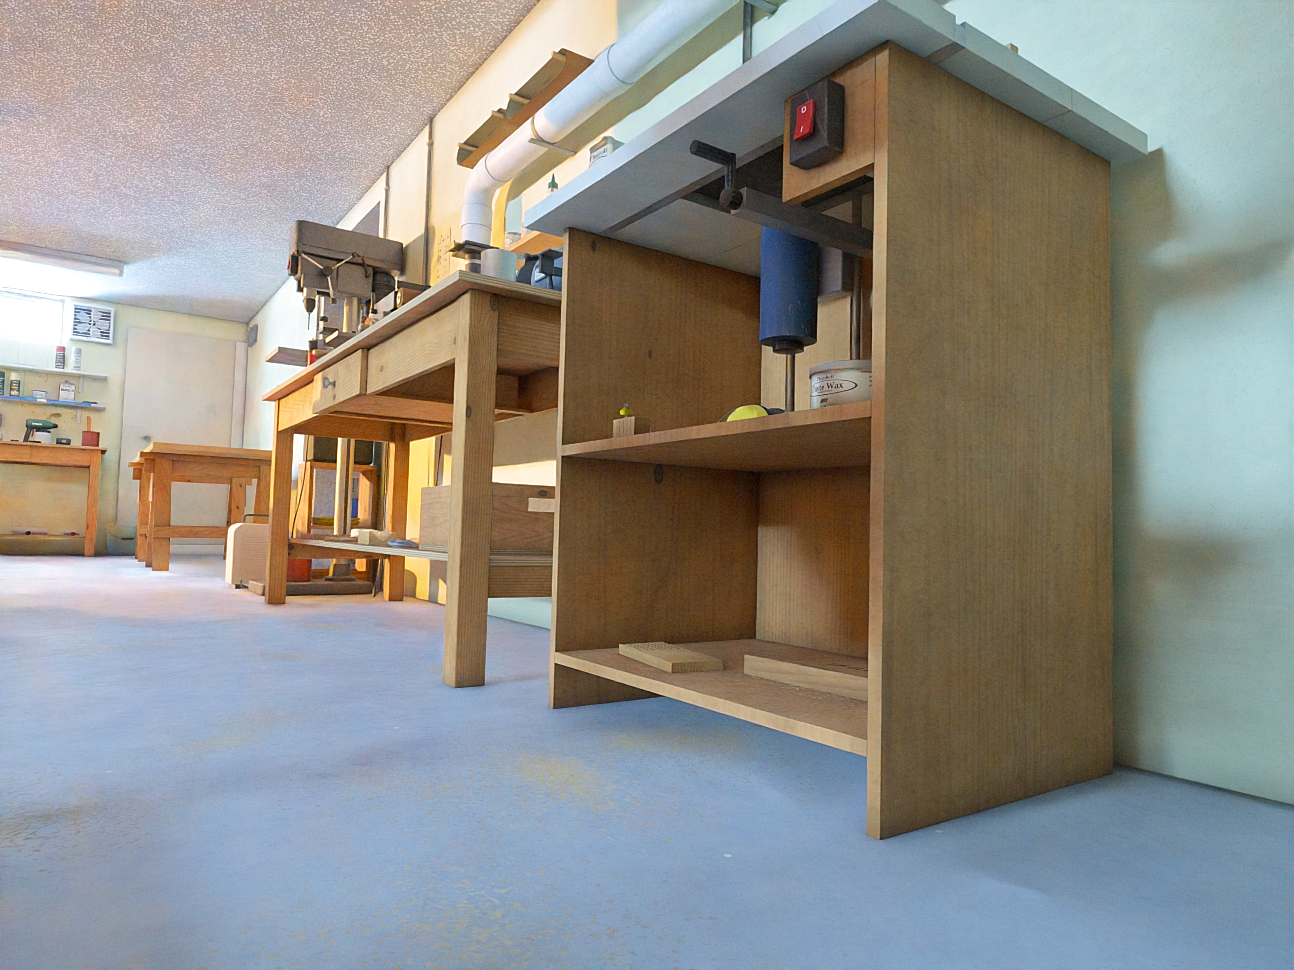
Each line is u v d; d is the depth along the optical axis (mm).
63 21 3062
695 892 712
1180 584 1117
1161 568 1137
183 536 5014
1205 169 1119
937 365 924
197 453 5088
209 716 1304
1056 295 1071
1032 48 1337
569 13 2680
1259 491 1048
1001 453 990
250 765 1048
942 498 922
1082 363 1103
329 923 639
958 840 853
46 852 759
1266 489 1042
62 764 1030
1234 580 1065
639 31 2040
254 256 5715
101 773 998
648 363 1560
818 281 1289
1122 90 1215
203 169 4321
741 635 1672
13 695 1417
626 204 1363
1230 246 1089
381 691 1536
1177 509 1125
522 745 1180
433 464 3483
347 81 3423
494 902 683
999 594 979
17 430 6655
